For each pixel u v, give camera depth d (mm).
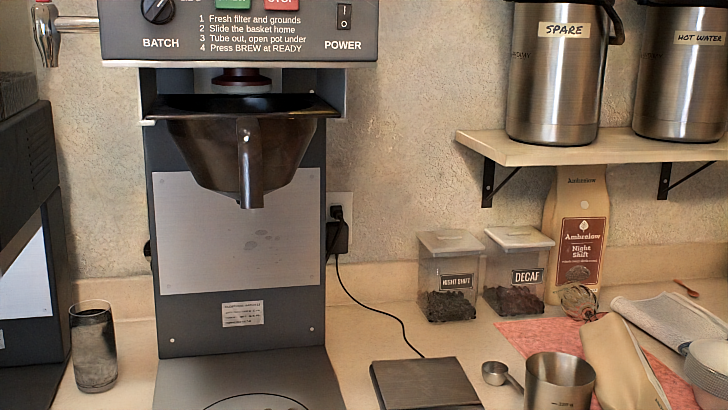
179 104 862
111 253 1289
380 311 1373
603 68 1200
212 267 1116
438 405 1004
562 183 1376
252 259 1127
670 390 1103
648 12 1289
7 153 859
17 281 1066
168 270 1101
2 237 825
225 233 1105
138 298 1309
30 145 963
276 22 704
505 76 1366
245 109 924
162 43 685
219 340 1156
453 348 1235
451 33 1317
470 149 1394
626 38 1402
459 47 1328
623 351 957
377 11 725
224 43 698
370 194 1372
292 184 1107
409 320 1343
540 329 1308
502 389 1103
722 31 1210
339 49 726
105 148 1233
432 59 1323
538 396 915
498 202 1442
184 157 806
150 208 1067
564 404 900
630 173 1495
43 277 1074
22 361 1105
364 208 1378
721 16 1201
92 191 1249
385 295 1426
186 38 689
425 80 1331
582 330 1079
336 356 1197
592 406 1053
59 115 1200
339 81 782
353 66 735
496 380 1102
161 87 1020
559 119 1189
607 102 1434
